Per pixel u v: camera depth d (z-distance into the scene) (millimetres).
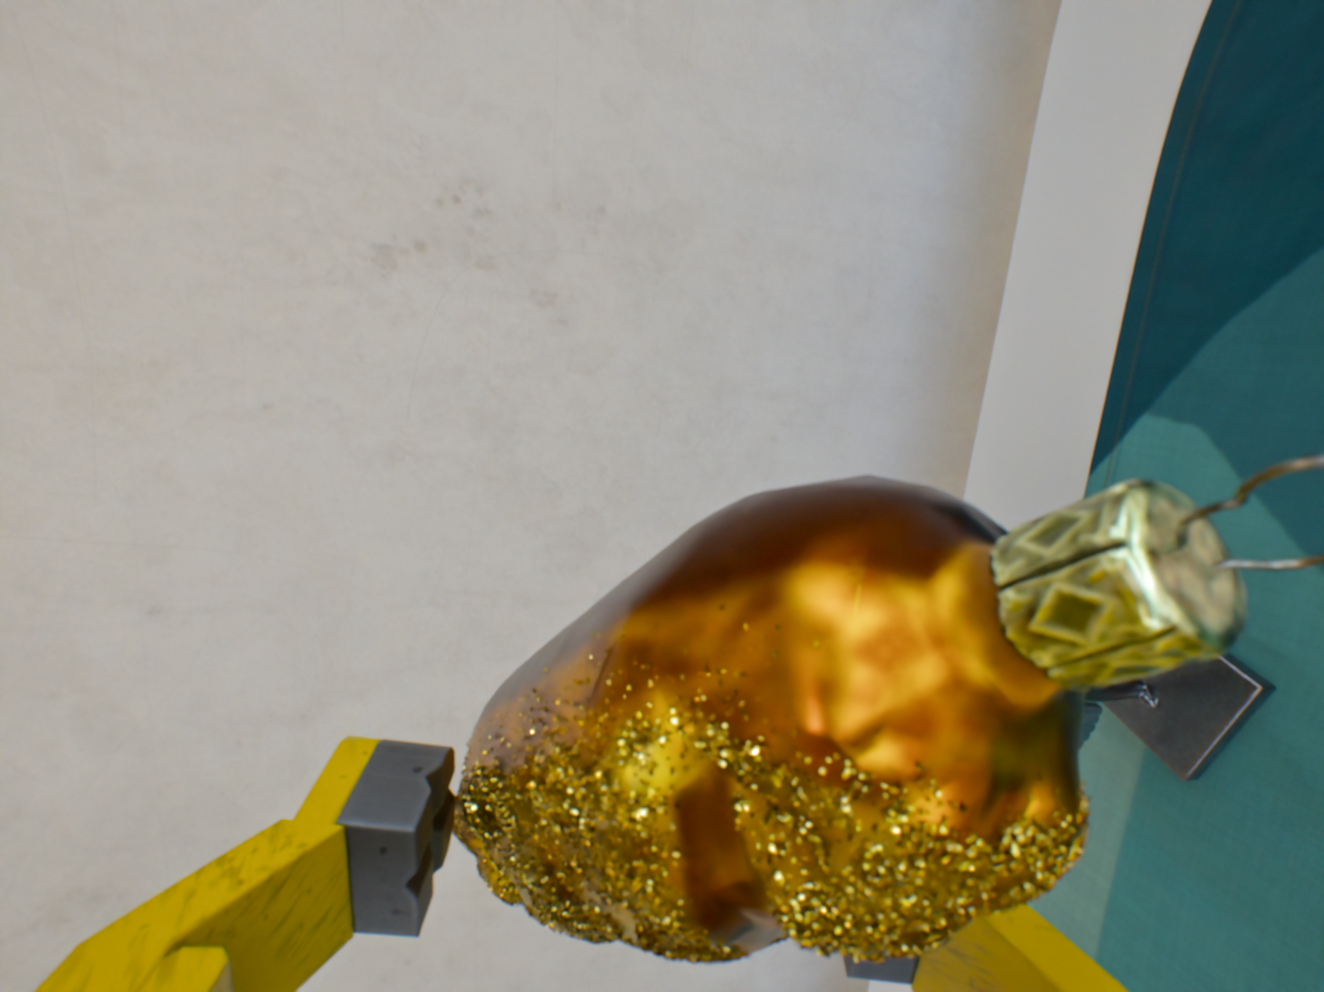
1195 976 269
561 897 90
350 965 392
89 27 285
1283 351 248
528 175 345
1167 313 282
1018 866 57
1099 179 312
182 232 304
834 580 56
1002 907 60
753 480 417
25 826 329
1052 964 81
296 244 319
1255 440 253
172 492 321
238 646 342
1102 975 80
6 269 289
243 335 319
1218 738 253
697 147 369
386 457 348
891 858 53
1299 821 242
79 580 316
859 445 436
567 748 73
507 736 96
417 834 91
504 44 331
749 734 57
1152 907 280
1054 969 80
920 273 427
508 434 365
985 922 85
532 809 84
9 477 301
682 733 62
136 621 326
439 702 380
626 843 65
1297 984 248
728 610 61
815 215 398
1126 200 300
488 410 360
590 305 366
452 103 329
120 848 342
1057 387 327
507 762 94
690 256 379
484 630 381
